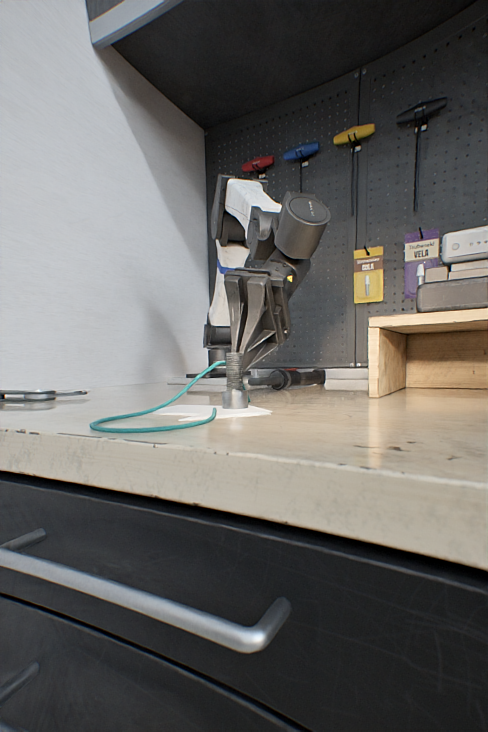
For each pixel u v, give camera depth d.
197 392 0.716
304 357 1.124
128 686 0.298
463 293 0.540
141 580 0.290
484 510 0.189
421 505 0.201
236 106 1.144
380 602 0.209
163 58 0.987
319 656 0.227
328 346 1.089
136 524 0.290
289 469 0.235
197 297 1.226
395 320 0.547
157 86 1.071
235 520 0.261
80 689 0.322
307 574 0.227
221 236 0.810
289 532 0.243
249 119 1.171
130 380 0.996
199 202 1.235
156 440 0.295
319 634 0.226
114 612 0.304
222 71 1.020
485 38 0.911
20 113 0.785
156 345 1.073
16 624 0.359
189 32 0.923
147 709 0.290
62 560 0.330
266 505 0.243
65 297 0.845
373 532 0.213
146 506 0.290
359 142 1.027
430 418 0.380
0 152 0.751
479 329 0.671
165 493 0.282
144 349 1.036
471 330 0.692
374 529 0.213
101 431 0.333
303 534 0.240
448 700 0.198
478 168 0.912
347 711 0.221
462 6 0.925
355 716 0.219
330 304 1.081
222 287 0.888
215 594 0.259
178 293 1.150
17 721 0.353
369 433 0.309
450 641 0.195
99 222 0.919
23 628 0.354
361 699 0.217
